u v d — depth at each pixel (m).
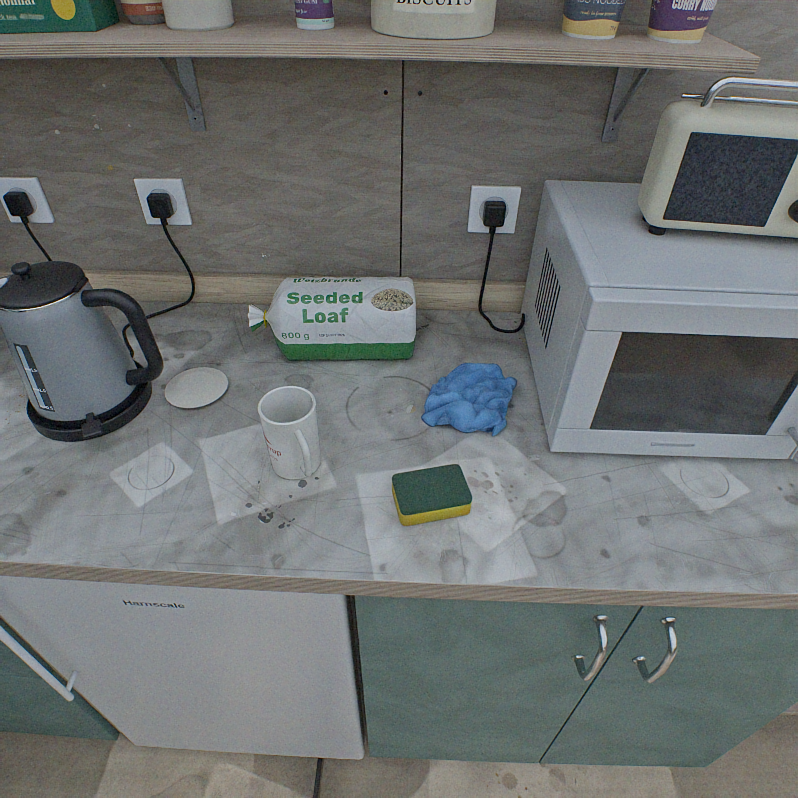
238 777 1.268
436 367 0.947
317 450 0.753
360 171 0.923
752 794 1.247
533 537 0.698
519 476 0.771
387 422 0.847
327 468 0.778
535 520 0.717
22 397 0.877
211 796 1.238
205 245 1.025
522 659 0.836
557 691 0.919
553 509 0.730
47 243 1.032
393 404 0.877
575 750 1.137
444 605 0.730
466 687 0.920
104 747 1.306
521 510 0.728
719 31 0.765
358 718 1.077
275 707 1.040
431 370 0.941
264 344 0.989
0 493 0.735
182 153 0.912
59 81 0.841
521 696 0.939
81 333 0.741
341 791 1.252
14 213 0.956
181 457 0.789
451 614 0.746
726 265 0.677
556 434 0.762
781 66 0.789
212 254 1.037
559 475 0.773
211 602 0.763
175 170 0.932
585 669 0.803
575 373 0.688
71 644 0.886
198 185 0.948
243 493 0.743
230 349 0.977
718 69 0.626
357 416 0.856
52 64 0.825
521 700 0.952
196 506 0.726
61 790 1.236
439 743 1.133
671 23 0.654
